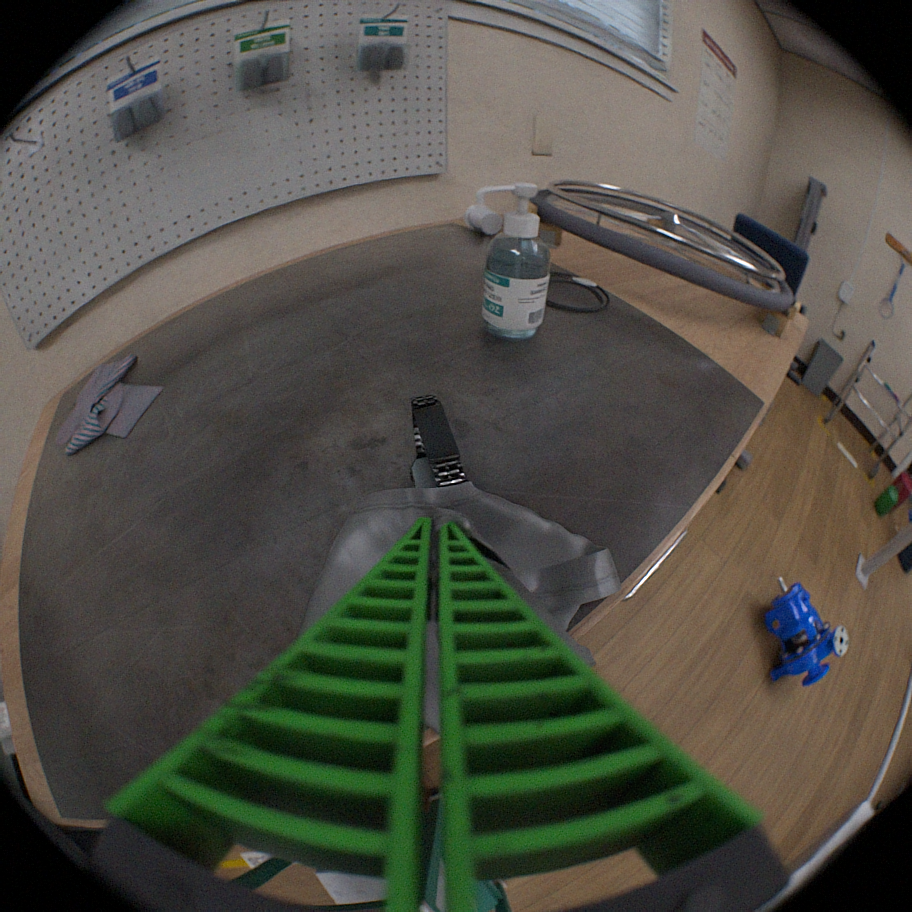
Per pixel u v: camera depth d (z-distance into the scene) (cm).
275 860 25.7
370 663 5.1
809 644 61.3
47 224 16.8
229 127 29.8
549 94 52.5
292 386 30.9
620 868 40.0
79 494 22.2
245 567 19.9
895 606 66.9
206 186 35.2
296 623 18.0
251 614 18.0
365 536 20.0
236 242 47.3
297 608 18.5
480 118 52.6
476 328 36.6
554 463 25.5
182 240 38.9
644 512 22.8
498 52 39.4
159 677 14.0
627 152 76.2
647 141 75.2
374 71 32.9
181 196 33.4
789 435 147.4
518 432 27.3
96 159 17.0
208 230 40.9
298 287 45.4
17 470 32.5
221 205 39.4
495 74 44.3
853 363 141.8
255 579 19.5
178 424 28.1
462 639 6.0
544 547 21.0
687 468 25.1
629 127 68.4
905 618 58.5
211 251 45.3
